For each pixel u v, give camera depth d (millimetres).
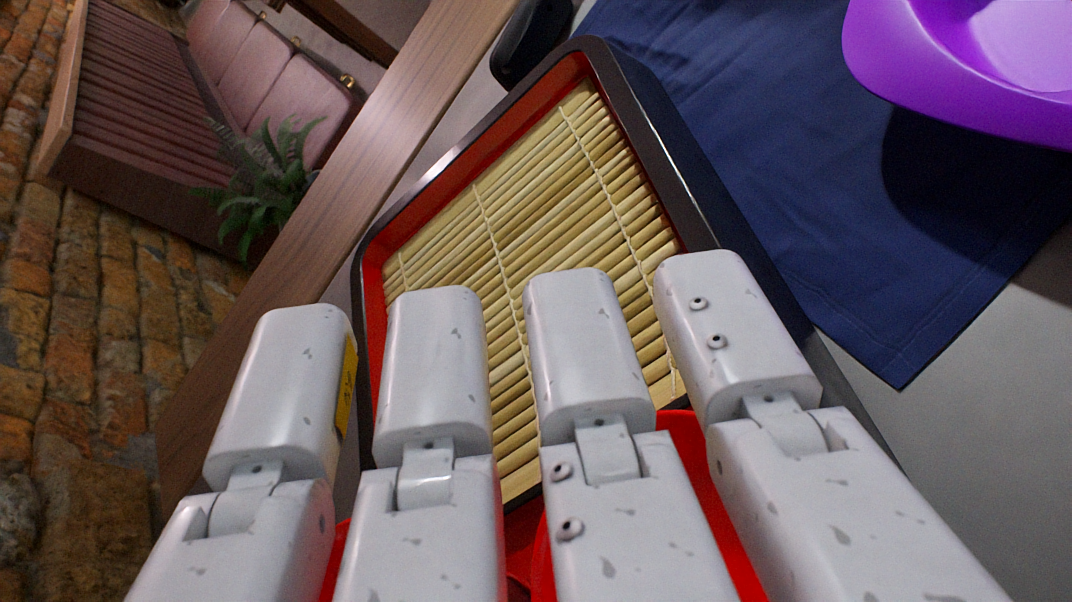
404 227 378
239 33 3213
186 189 1779
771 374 77
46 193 1647
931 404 188
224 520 70
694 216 228
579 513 62
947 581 51
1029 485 166
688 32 315
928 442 185
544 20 380
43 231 1473
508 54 376
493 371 286
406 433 77
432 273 347
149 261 1675
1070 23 198
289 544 65
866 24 213
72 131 1733
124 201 1721
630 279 253
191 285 1716
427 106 470
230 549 63
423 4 3028
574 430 79
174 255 1810
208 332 1556
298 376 85
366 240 383
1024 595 159
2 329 1113
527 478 250
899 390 195
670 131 268
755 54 281
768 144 259
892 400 195
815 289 223
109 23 3435
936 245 202
